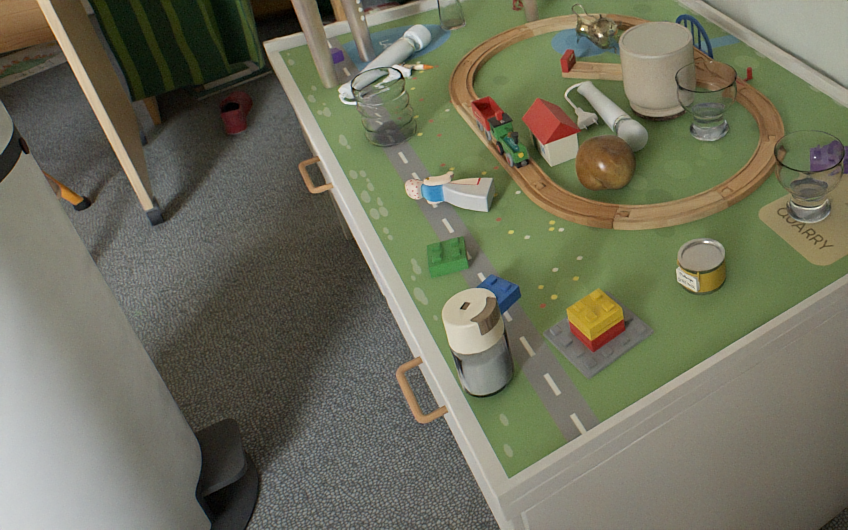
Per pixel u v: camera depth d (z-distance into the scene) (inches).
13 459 37.85
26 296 37.21
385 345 61.98
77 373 39.86
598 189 47.18
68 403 39.51
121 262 69.78
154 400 45.27
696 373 35.78
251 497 51.32
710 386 36.69
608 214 45.29
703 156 50.69
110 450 41.88
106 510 42.11
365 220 45.72
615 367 36.99
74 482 40.39
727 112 54.92
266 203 76.39
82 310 40.31
